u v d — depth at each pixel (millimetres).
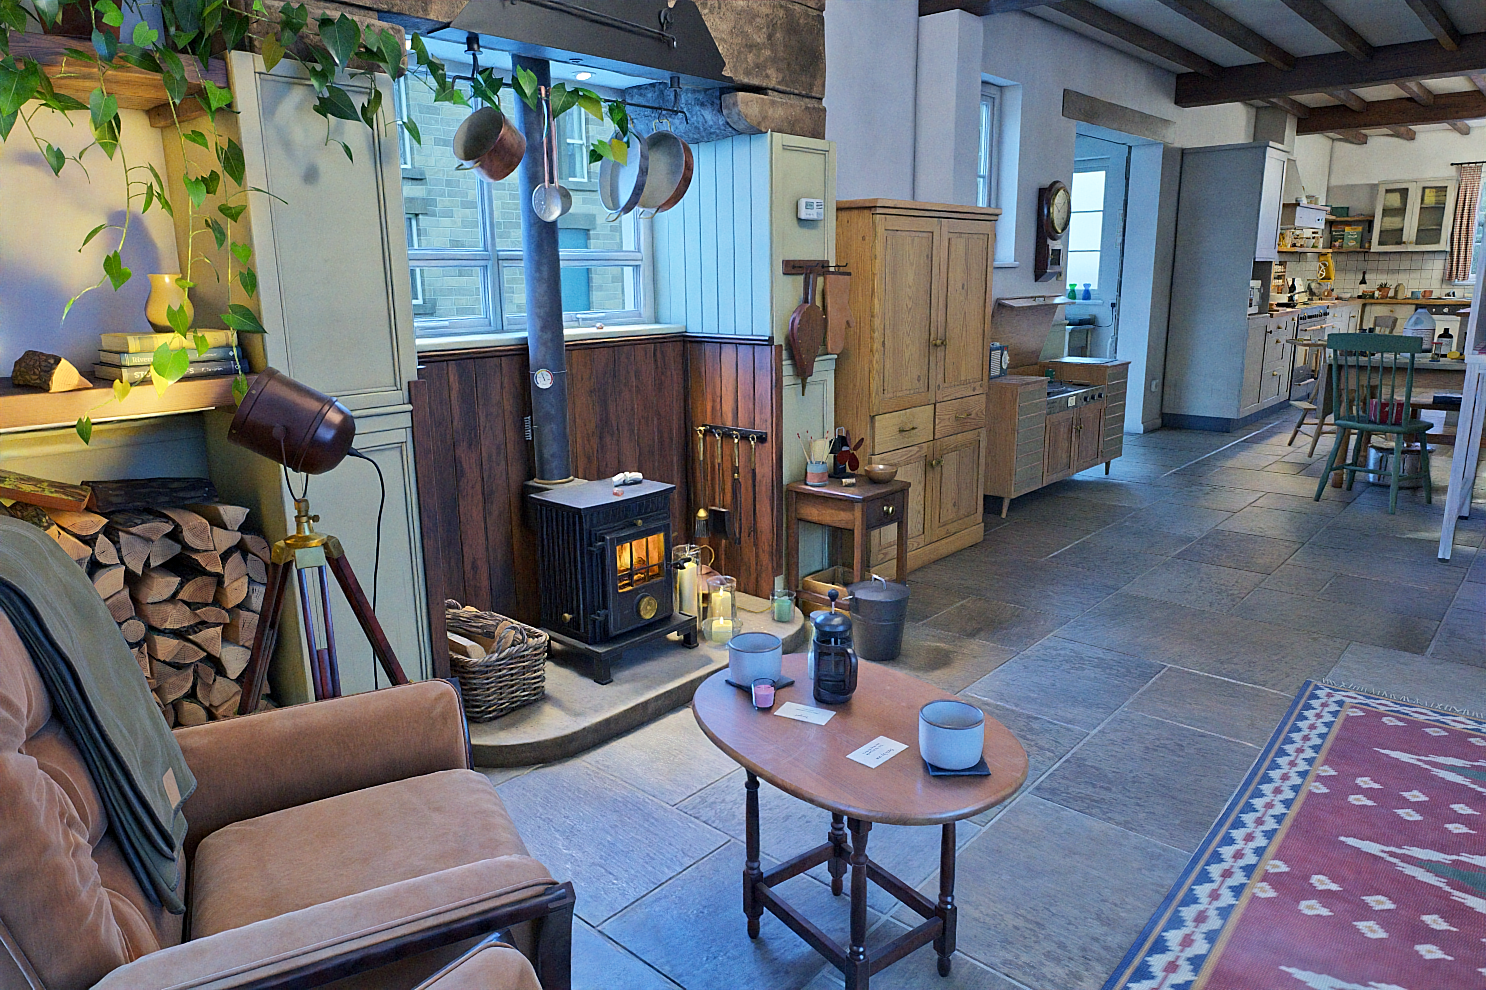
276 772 1623
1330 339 5151
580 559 2912
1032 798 2388
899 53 4515
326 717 1678
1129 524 4919
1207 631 3466
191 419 2429
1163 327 7669
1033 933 1904
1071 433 5439
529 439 3109
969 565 4270
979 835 2239
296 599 2257
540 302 3025
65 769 1159
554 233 3007
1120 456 6051
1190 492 5599
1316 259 11107
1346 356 5097
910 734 1687
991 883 2060
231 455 2368
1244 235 7250
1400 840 2186
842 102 4248
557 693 2853
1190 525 4886
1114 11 5373
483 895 1190
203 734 1611
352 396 2290
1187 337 7643
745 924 1940
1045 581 4040
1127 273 7460
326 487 2285
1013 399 4881
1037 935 1898
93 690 1220
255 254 2085
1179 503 5343
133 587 2176
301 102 2123
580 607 2943
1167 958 1822
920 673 3135
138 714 1342
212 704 2271
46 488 2034
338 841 1491
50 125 2157
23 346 2175
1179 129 7336
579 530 2890
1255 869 2087
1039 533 4771
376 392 2340
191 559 2173
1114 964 1816
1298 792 2390
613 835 2252
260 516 2311
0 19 1699
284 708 1716
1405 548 4448
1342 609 3671
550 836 2251
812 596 3565
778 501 3537
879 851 2178
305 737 1651
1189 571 4150
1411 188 10278
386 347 2349
